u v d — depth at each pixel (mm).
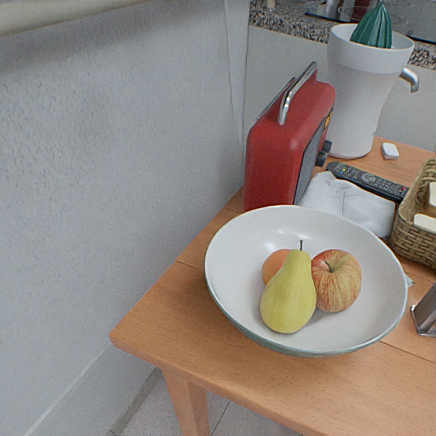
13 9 326
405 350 435
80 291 643
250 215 442
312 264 405
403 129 851
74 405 773
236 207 586
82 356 729
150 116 633
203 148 857
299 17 793
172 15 586
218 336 420
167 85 643
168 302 445
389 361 422
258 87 919
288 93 430
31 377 612
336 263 401
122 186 637
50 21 359
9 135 416
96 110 518
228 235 427
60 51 433
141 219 732
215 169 965
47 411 683
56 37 422
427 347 441
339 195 621
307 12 806
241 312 401
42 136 455
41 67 419
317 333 412
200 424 722
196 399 602
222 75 807
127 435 1048
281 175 466
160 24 569
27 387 612
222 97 846
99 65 493
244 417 1119
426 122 820
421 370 418
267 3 793
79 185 543
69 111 477
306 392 385
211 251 395
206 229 543
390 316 375
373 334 368
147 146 658
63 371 689
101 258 661
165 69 621
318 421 365
